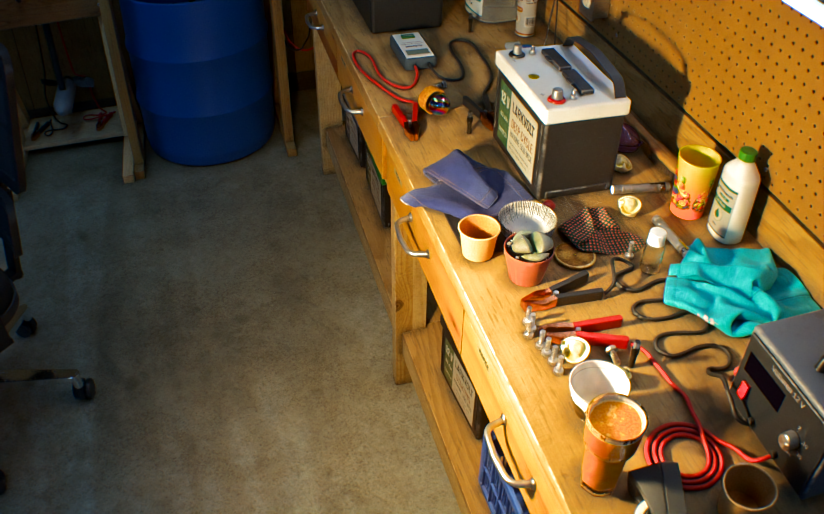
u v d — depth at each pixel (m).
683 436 1.082
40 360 2.393
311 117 3.573
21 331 2.446
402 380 2.330
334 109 3.031
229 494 2.034
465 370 1.875
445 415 1.975
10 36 3.222
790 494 1.004
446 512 2.000
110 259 2.783
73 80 3.361
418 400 2.294
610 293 1.322
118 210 3.015
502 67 1.567
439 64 1.991
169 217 2.980
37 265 2.754
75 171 3.231
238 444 2.163
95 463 2.098
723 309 1.258
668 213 1.501
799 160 1.273
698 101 1.536
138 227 2.931
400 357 2.265
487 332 1.250
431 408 1.993
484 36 2.130
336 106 3.025
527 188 1.562
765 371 1.017
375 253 2.472
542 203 1.492
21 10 2.872
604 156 1.501
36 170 3.240
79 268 2.743
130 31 2.936
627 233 1.447
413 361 2.119
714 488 1.017
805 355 0.989
